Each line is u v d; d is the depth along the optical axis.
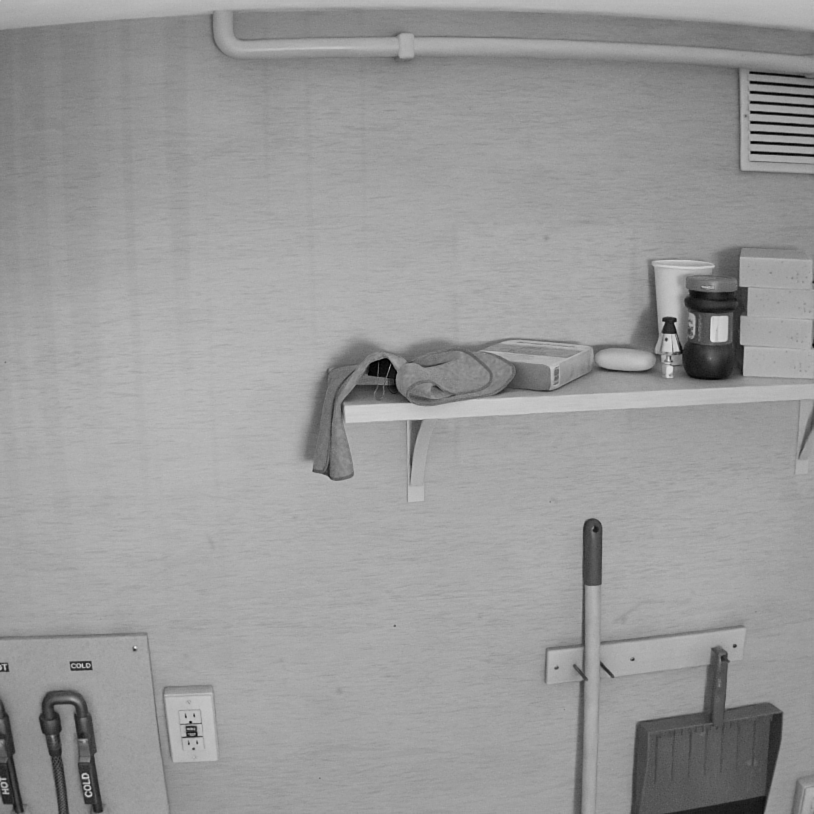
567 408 1.372
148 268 1.495
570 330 1.596
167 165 1.467
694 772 1.757
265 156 1.482
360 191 1.511
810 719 1.820
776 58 1.498
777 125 1.557
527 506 1.649
